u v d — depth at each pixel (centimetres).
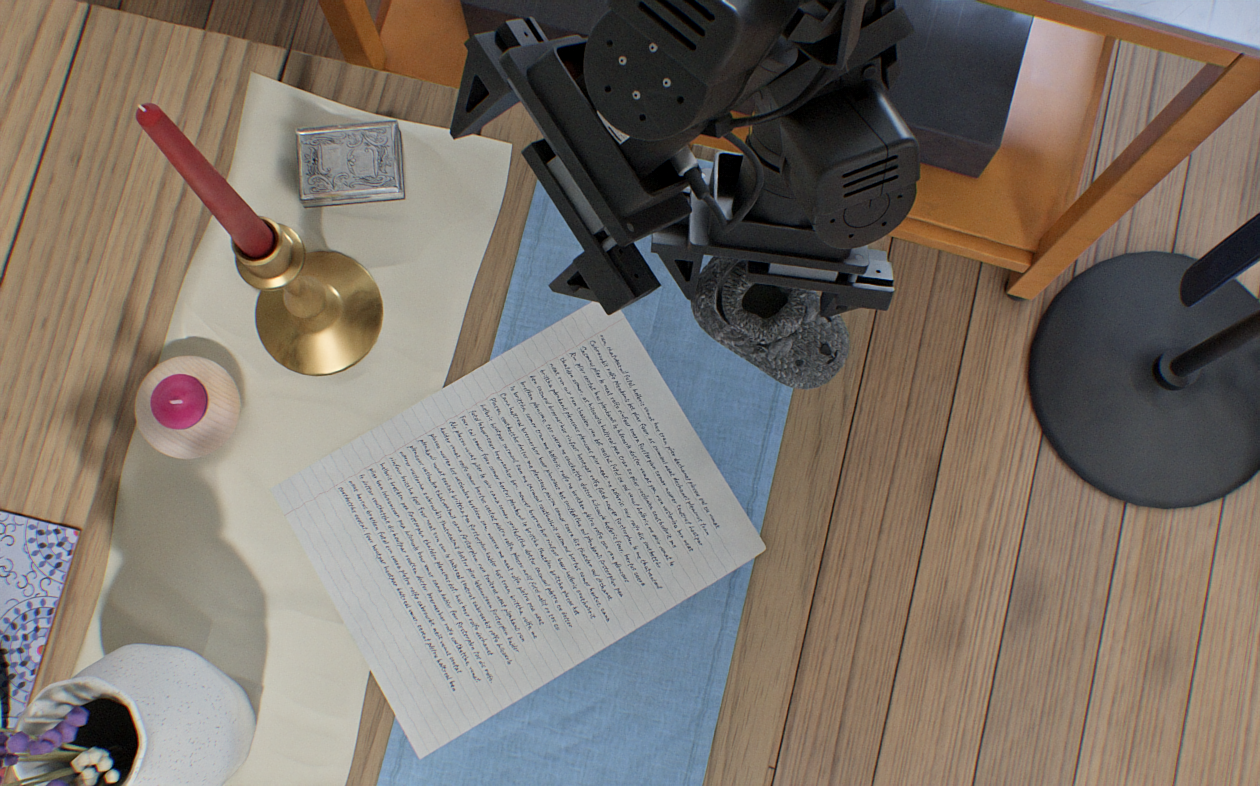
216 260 107.7
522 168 109.0
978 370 181.8
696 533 104.2
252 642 103.0
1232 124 187.1
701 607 103.4
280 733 101.9
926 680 175.4
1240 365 179.2
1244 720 174.5
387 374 106.2
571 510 104.5
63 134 109.5
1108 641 176.1
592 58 61.6
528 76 69.2
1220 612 176.7
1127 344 179.0
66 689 80.2
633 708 102.2
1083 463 178.1
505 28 73.7
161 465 105.1
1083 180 185.9
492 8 163.3
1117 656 175.8
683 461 105.1
